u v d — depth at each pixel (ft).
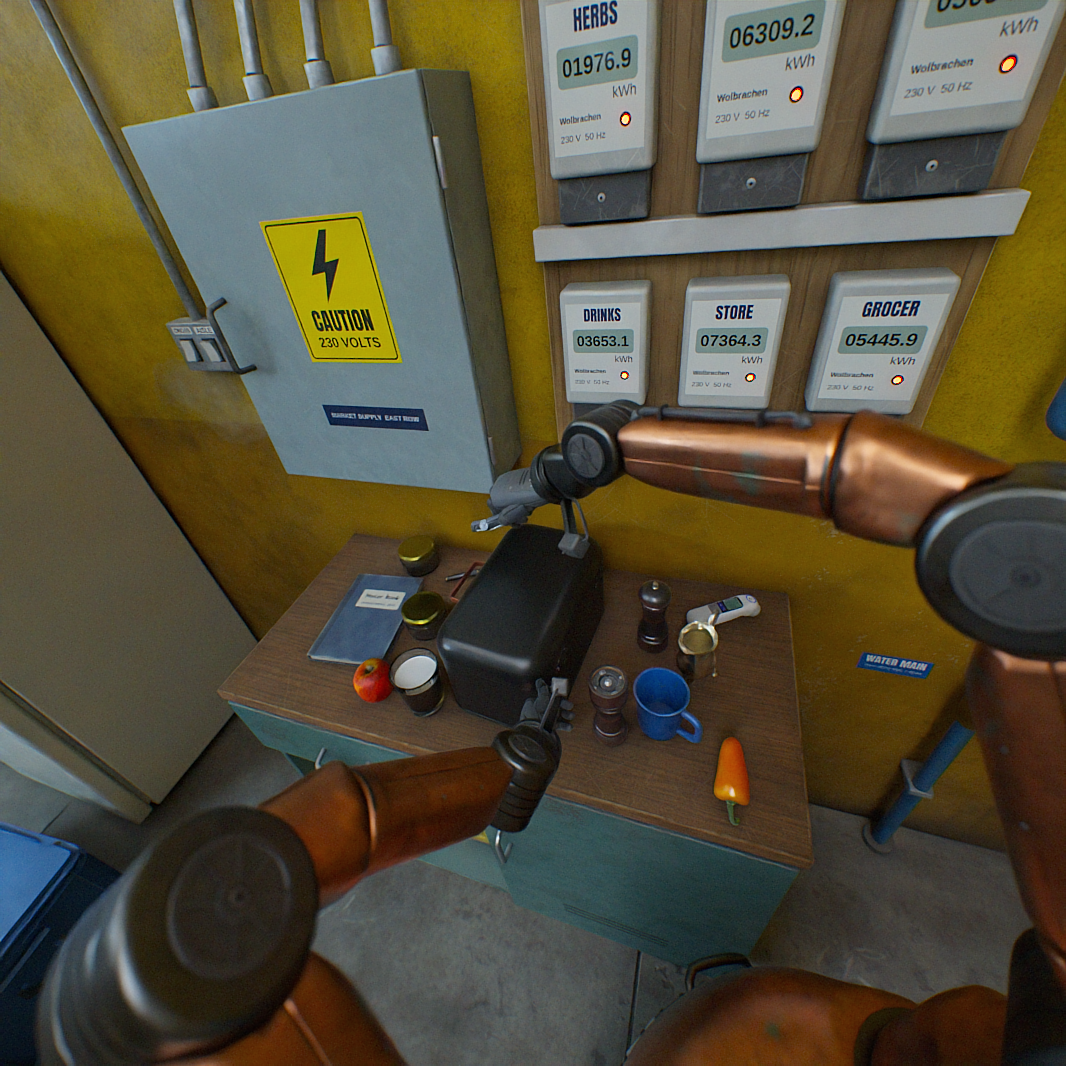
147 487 4.761
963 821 4.098
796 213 1.917
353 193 2.087
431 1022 3.773
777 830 2.213
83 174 2.982
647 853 2.568
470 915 4.261
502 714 2.677
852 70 1.722
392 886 4.494
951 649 3.109
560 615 2.595
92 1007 0.679
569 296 2.307
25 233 3.404
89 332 3.805
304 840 0.968
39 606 4.061
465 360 2.402
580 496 1.695
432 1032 3.731
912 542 0.982
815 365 2.198
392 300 2.330
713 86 1.724
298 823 0.982
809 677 3.644
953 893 4.003
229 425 3.954
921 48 1.527
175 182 2.310
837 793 4.409
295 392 2.874
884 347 2.036
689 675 2.746
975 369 2.181
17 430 3.815
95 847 5.063
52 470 4.047
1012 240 1.894
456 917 4.261
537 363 2.808
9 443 3.779
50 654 4.167
